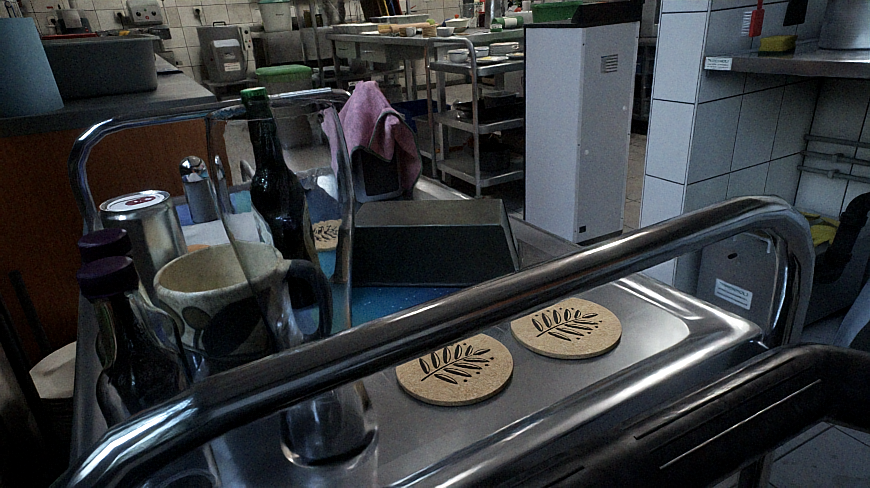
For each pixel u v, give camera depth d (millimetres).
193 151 1445
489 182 2829
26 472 1289
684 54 1633
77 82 1489
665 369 438
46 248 1364
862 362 285
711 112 1680
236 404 220
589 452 236
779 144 1895
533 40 2407
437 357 476
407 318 258
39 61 1293
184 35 6053
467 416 414
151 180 1421
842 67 1289
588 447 241
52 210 1344
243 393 221
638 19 2239
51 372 1299
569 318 519
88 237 332
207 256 483
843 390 281
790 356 288
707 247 1830
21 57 1252
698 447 243
